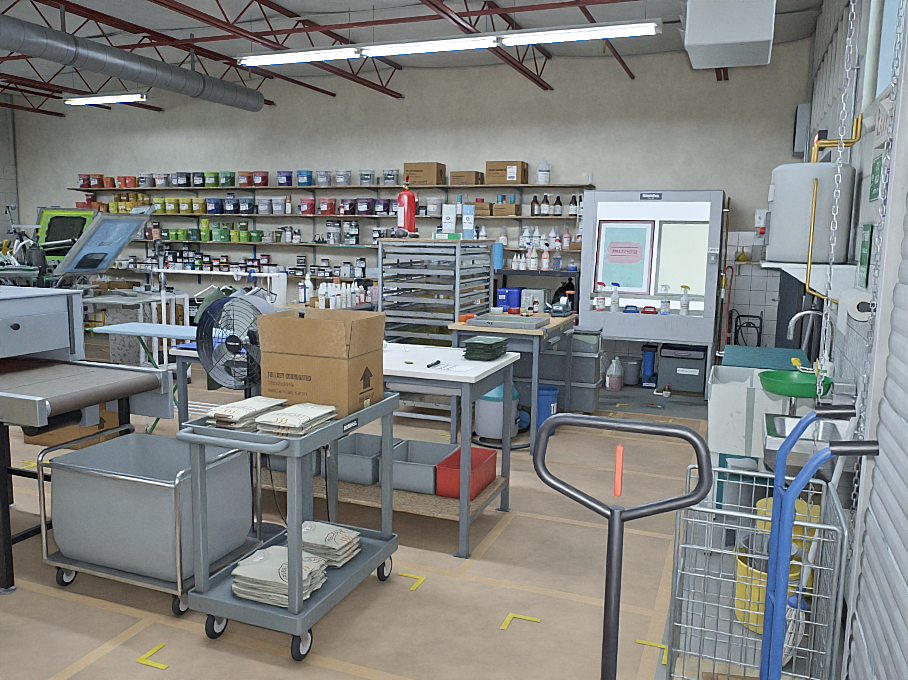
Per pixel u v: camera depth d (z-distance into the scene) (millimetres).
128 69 6416
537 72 7745
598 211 7947
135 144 10417
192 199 9743
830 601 2005
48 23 6454
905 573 1836
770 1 2821
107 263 7133
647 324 7241
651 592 3298
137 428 5842
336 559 3085
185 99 10016
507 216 8169
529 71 7298
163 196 10350
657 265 7681
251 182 9546
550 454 5329
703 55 3094
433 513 3650
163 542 2974
